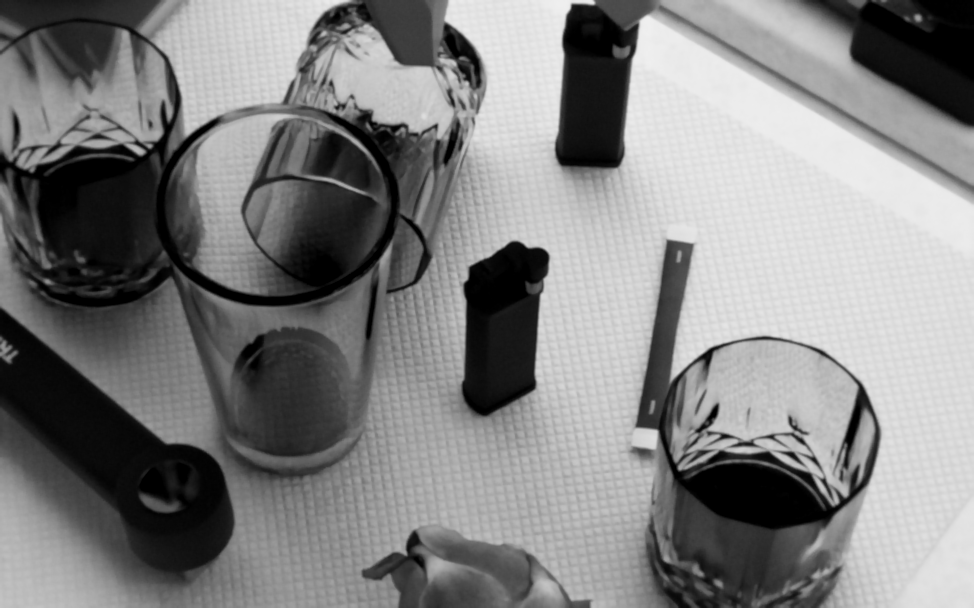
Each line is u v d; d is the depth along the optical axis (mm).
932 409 1120
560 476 1099
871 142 1245
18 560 1074
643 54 1214
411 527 1086
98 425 1056
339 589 1071
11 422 1107
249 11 1221
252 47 1210
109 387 1117
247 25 1217
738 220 1167
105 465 1045
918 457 1108
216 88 1198
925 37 1194
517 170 1178
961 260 1159
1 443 1102
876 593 1075
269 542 1081
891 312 1144
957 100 1205
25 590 1067
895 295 1149
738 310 1143
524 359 1094
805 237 1163
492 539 1084
